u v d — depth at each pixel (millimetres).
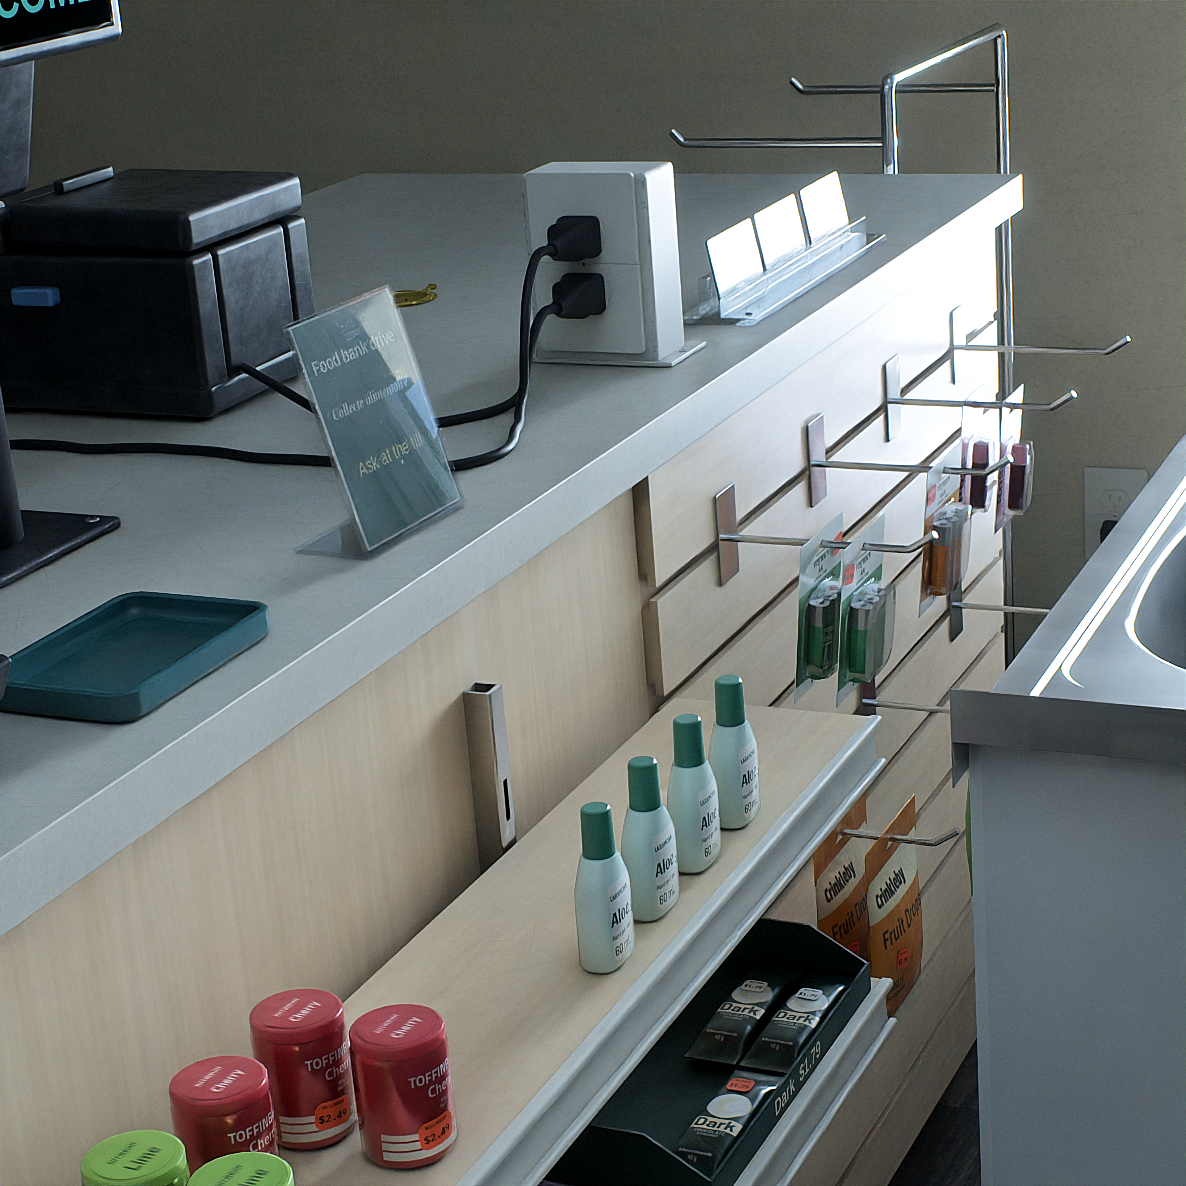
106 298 1631
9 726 1139
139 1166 1003
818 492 1864
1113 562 1599
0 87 1452
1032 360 3116
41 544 1383
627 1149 1389
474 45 3299
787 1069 1497
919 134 3081
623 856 1301
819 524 1877
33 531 1408
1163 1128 1396
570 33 3235
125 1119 1121
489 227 2225
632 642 1594
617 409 1591
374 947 1318
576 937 1301
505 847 1412
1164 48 2920
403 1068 1080
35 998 1055
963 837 2301
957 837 2276
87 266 1629
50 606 1300
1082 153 3003
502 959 1284
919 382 2080
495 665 1421
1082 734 1311
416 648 1335
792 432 1810
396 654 1283
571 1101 1184
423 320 1883
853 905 1793
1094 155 2997
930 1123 2471
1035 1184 1443
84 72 3577
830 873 1768
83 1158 1013
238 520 1422
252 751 1164
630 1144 1387
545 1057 1185
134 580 1331
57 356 1664
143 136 3571
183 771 1114
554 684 1494
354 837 1290
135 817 1083
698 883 1351
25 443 1608
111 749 1103
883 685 2057
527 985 1255
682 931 1296
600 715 1558
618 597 1570
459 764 1390
